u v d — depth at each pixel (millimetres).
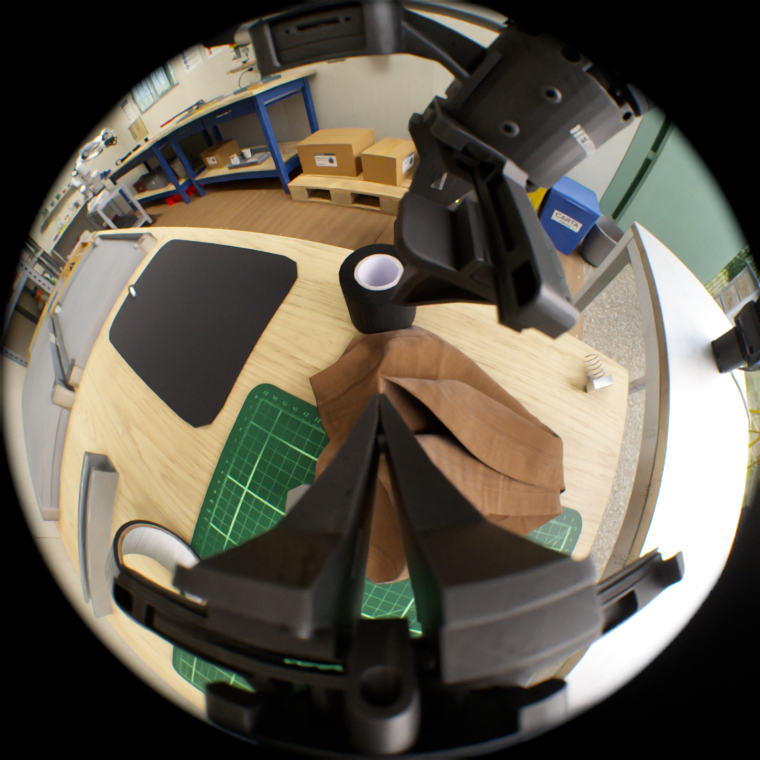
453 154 78
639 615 84
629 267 1218
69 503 158
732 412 129
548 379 193
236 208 1499
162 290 247
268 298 225
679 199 512
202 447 189
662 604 78
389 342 180
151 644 101
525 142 50
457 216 71
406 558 71
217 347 213
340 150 1103
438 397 122
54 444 163
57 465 168
